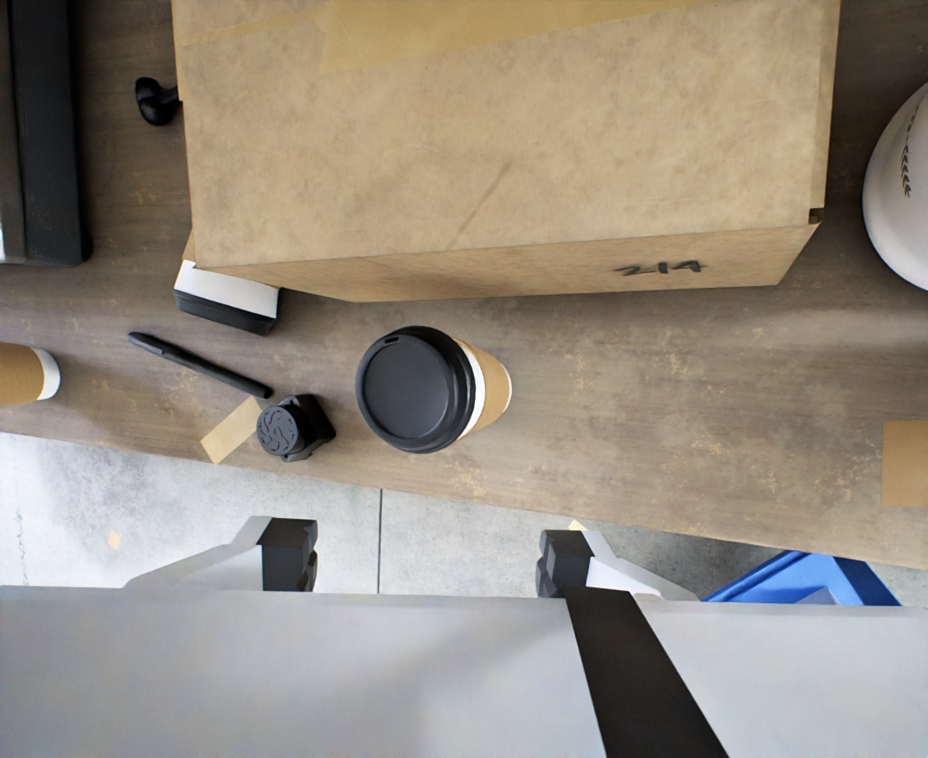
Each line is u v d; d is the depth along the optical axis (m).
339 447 0.436
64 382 0.517
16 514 1.873
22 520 1.868
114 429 0.506
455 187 0.236
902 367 0.316
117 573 1.766
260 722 0.065
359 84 0.242
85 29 0.454
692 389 0.351
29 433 0.541
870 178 0.284
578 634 0.080
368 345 0.416
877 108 0.302
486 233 0.234
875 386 0.321
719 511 0.357
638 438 0.366
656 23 0.205
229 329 0.452
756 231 0.208
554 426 0.382
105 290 0.486
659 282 0.319
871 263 0.313
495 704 0.072
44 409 0.530
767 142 0.199
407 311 0.403
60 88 0.440
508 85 0.224
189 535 1.651
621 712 0.060
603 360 0.365
